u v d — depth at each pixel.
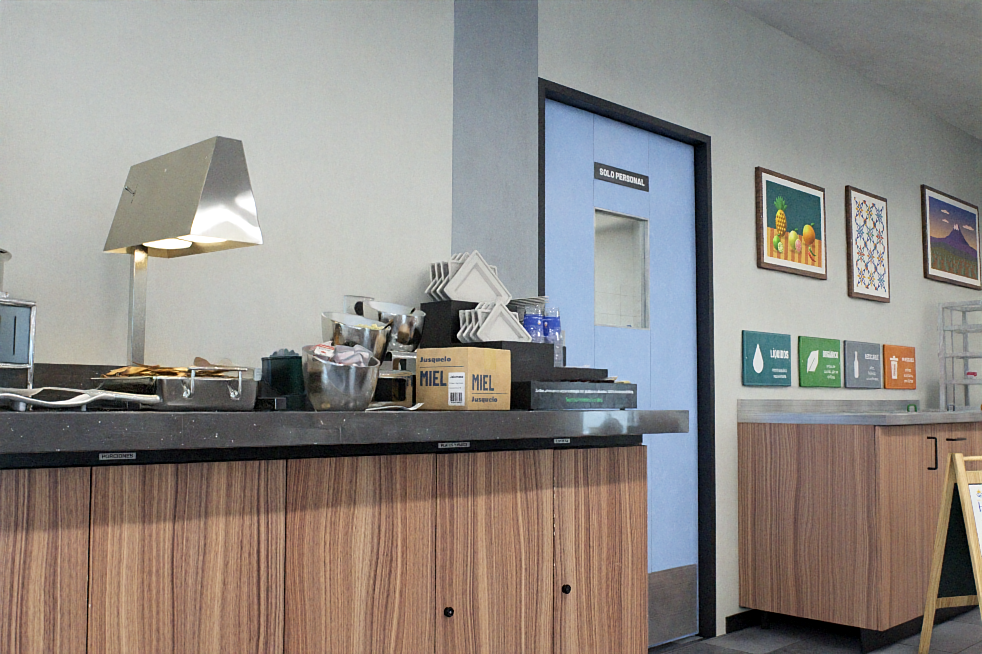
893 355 5.078
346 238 2.688
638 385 3.651
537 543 2.403
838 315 4.700
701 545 3.865
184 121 2.366
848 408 4.675
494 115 3.113
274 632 1.878
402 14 2.872
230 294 2.430
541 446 2.459
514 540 2.348
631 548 2.660
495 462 2.319
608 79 3.542
